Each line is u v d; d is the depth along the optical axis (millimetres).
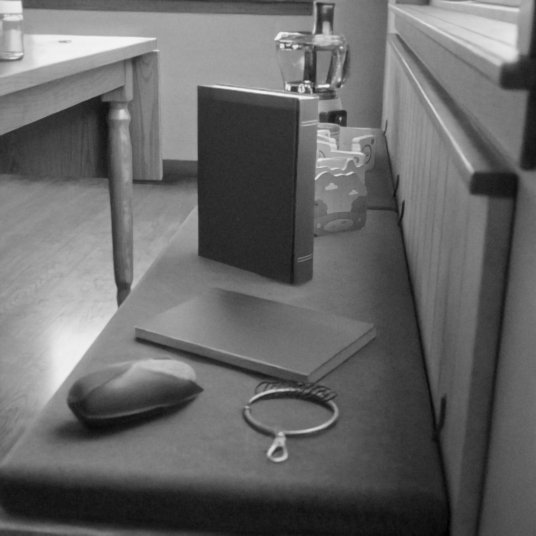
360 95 3989
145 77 2268
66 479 803
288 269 1319
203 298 1201
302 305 1235
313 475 805
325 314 1148
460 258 810
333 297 1270
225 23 3950
